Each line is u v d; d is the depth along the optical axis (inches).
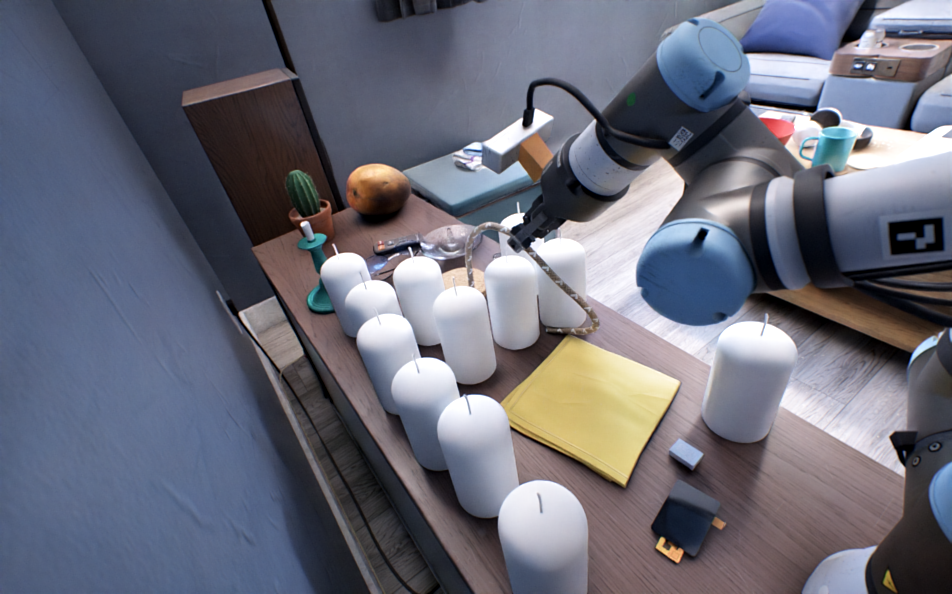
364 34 62.70
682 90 12.20
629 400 22.12
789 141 56.56
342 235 40.99
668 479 19.17
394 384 19.15
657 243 10.26
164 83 52.85
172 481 9.57
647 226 79.73
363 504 46.83
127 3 48.28
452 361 24.17
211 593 8.51
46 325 7.90
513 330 25.55
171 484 9.44
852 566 13.60
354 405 25.00
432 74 70.69
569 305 25.89
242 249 65.89
